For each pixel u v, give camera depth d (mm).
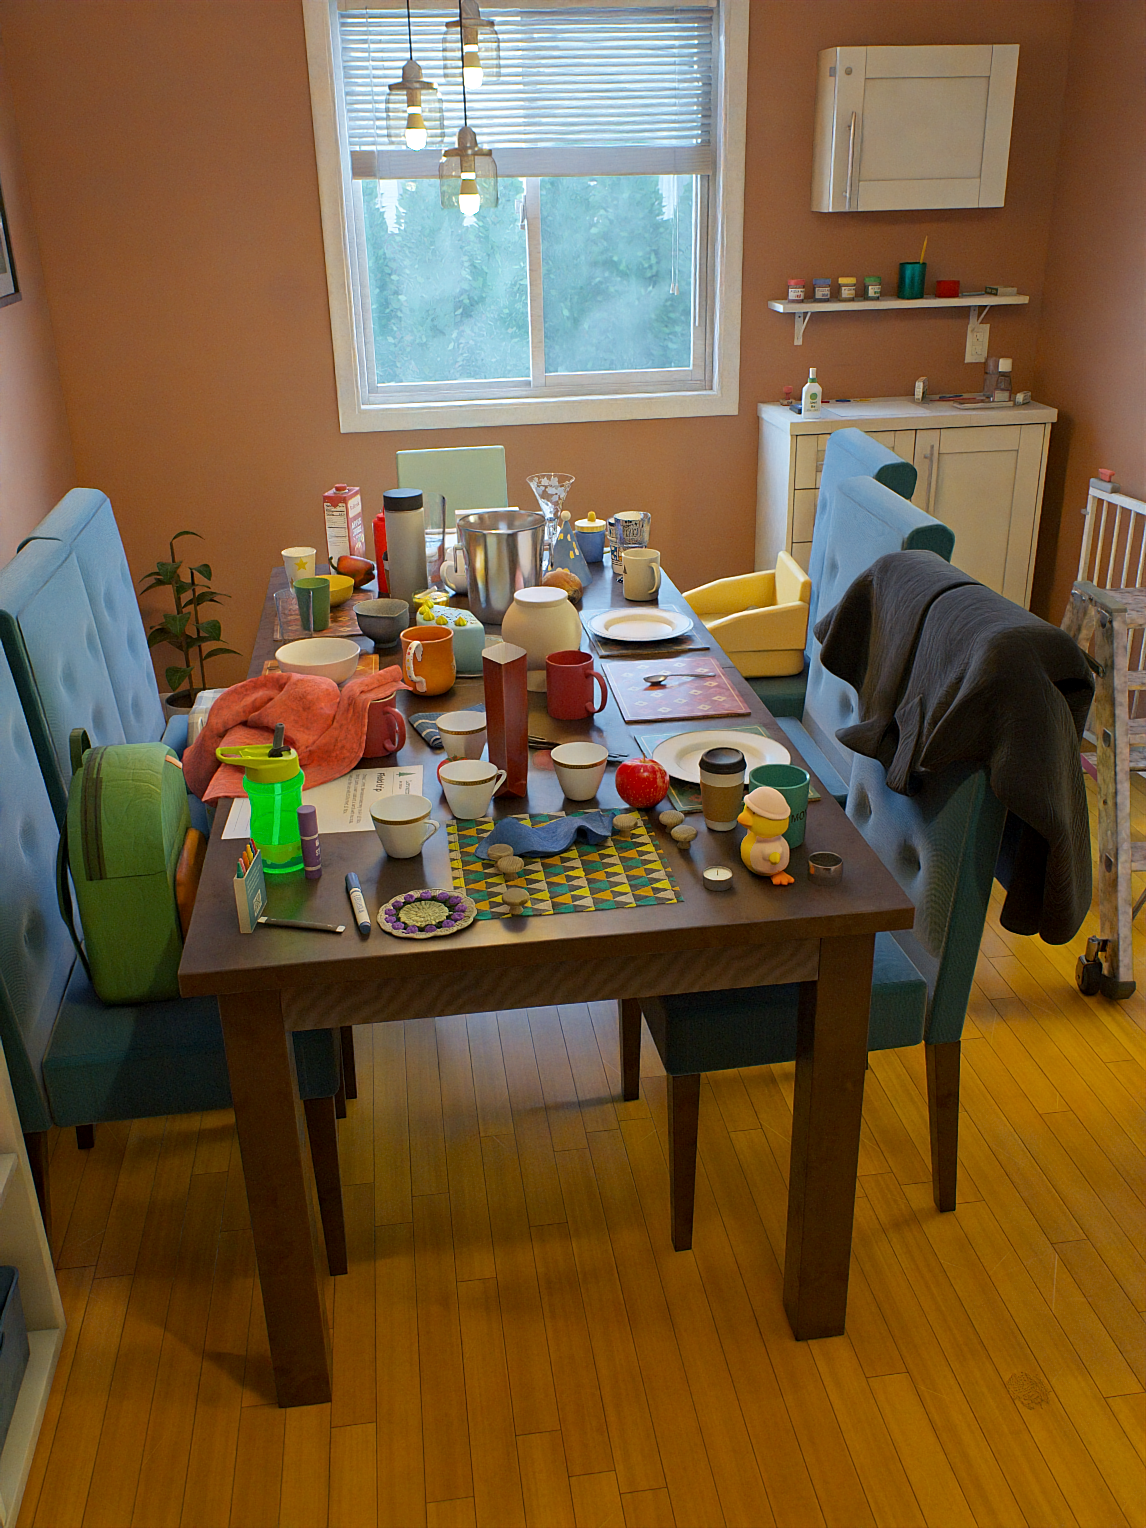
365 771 2102
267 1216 1780
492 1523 1750
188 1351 2017
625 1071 2503
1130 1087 2539
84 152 3699
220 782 2069
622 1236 2214
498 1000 1696
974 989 2849
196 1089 1959
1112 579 3933
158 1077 1941
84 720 2335
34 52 3591
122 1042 1939
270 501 4140
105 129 3685
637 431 4211
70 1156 2425
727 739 2137
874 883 1743
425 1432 1878
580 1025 2761
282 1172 1756
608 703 2348
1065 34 3928
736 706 2308
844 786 2686
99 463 4026
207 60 3654
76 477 4028
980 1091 2537
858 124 3767
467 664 2494
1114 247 3789
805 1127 1865
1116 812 2726
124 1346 2028
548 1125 2475
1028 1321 2034
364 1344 2021
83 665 2378
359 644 2671
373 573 3022
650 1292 2102
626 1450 1845
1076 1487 1779
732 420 4239
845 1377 1947
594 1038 2719
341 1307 2088
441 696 2397
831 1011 1776
